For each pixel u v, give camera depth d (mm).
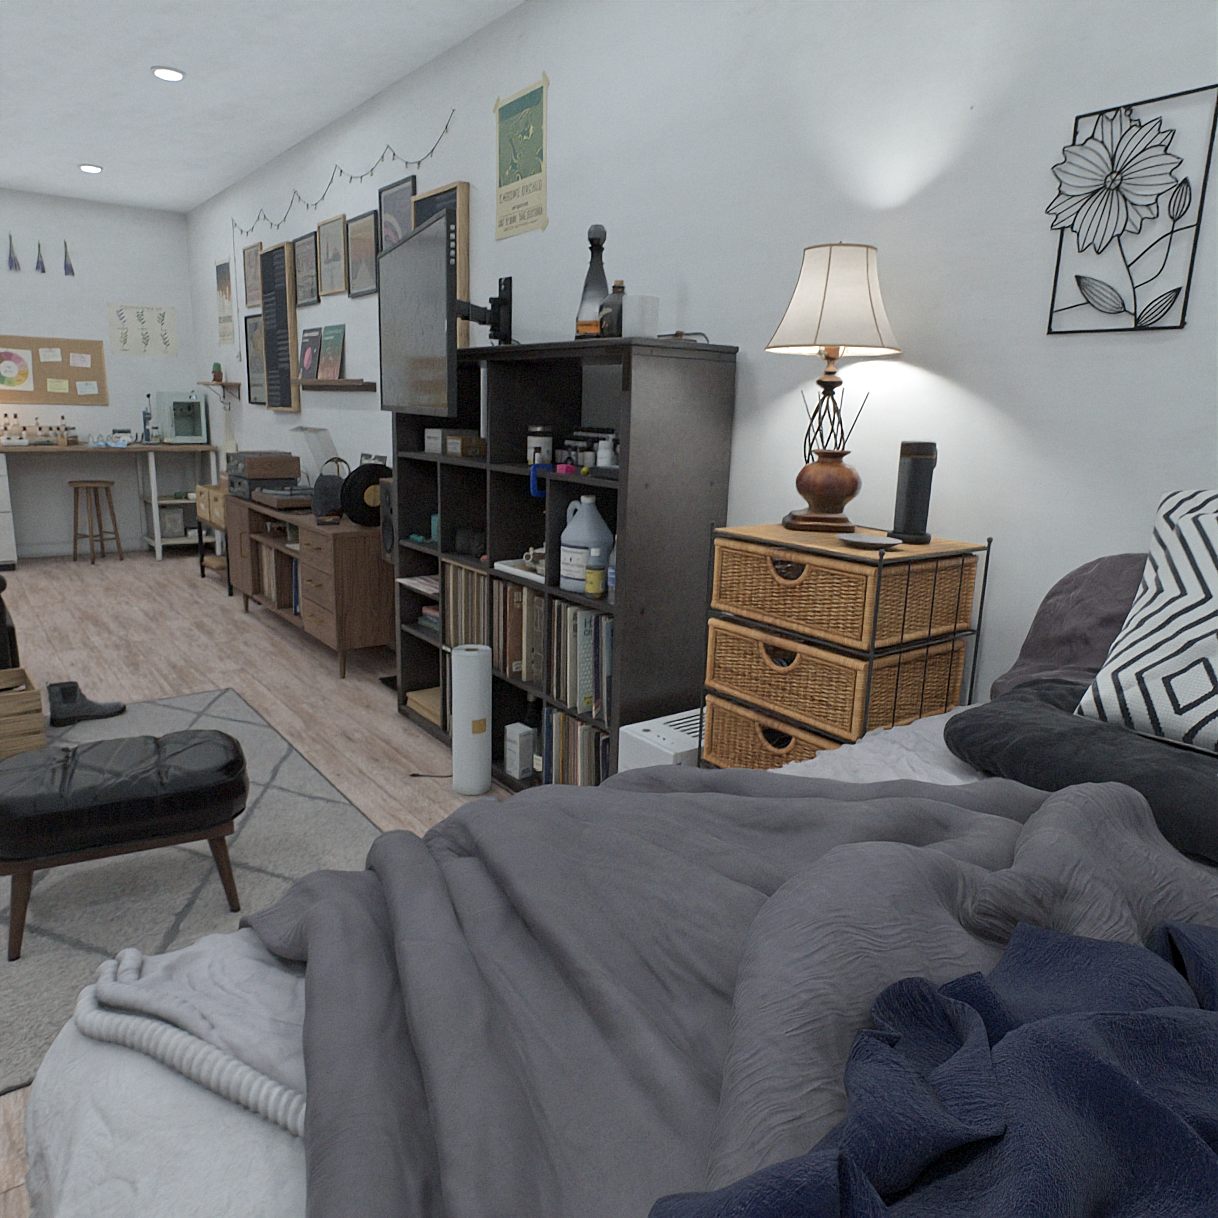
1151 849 953
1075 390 1849
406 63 3878
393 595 4271
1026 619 1985
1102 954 782
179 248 7308
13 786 2078
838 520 2129
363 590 4174
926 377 2117
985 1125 565
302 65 3938
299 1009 879
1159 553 1619
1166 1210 555
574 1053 789
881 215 2167
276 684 4171
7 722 3203
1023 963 800
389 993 836
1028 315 1910
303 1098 747
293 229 5357
